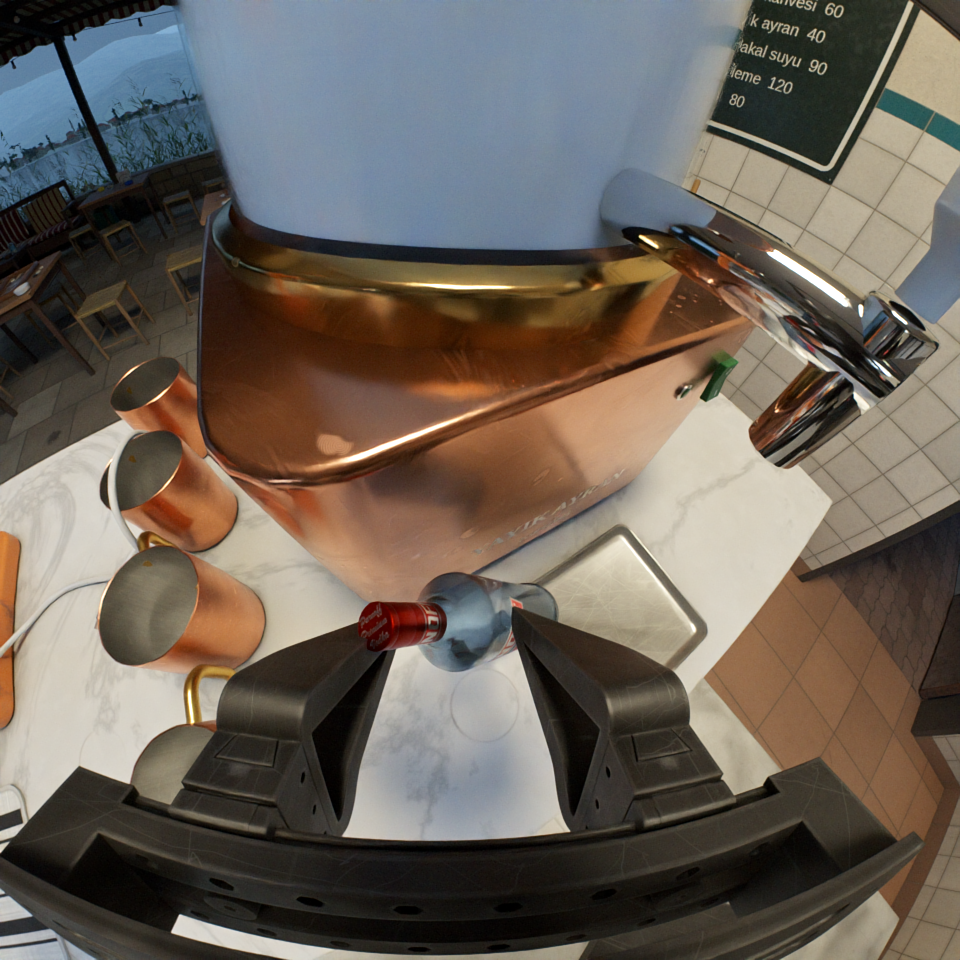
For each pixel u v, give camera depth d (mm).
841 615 1167
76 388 1613
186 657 173
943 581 1259
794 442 81
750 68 628
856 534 981
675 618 277
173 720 207
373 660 97
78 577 253
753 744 260
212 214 215
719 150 856
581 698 71
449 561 213
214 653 194
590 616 276
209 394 106
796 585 1243
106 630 163
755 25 534
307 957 133
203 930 130
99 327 1972
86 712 194
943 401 619
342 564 156
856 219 640
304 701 57
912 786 744
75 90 1766
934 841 565
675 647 264
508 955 170
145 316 2035
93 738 185
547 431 138
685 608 279
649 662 72
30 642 212
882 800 742
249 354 118
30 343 1888
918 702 930
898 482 803
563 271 113
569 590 287
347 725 86
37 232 2557
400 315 113
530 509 215
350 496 104
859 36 360
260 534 299
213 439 97
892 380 53
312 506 104
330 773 74
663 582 293
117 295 1572
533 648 106
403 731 225
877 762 826
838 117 532
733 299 81
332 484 96
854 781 802
